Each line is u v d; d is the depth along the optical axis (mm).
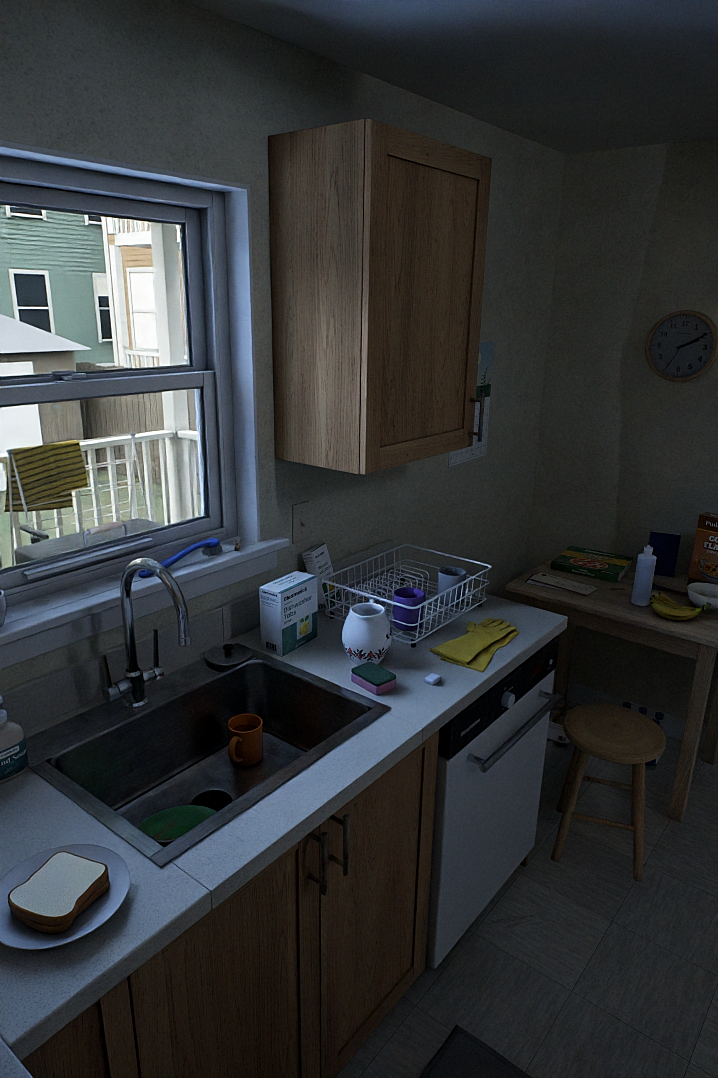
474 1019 1880
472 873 1958
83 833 1209
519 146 2554
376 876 1594
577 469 3121
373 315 1639
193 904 1072
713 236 2591
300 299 1733
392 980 1777
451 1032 1826
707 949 2097
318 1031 1524
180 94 1482
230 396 1856
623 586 2772
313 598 1885
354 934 1572
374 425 1730
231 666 1763
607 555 3019
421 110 2092
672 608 2479
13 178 1336
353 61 1790
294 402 1827
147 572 1676
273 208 1717
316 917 1419
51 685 1518
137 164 1439
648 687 3161
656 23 1521
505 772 1990
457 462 2680
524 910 2222
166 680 1693
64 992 931
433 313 1835
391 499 2398
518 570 3338
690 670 3026
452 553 2807
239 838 1204
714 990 1971
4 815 1248
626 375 2897
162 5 1411
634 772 2286
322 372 1746
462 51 1707
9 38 1213
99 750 1484
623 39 1614
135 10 1371
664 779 2852
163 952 1093
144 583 1642
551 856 2431
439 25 1551
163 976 1104
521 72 1853
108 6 1330
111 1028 1042
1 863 1142
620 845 2497
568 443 3117
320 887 1408
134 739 1550
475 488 2841
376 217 1575
